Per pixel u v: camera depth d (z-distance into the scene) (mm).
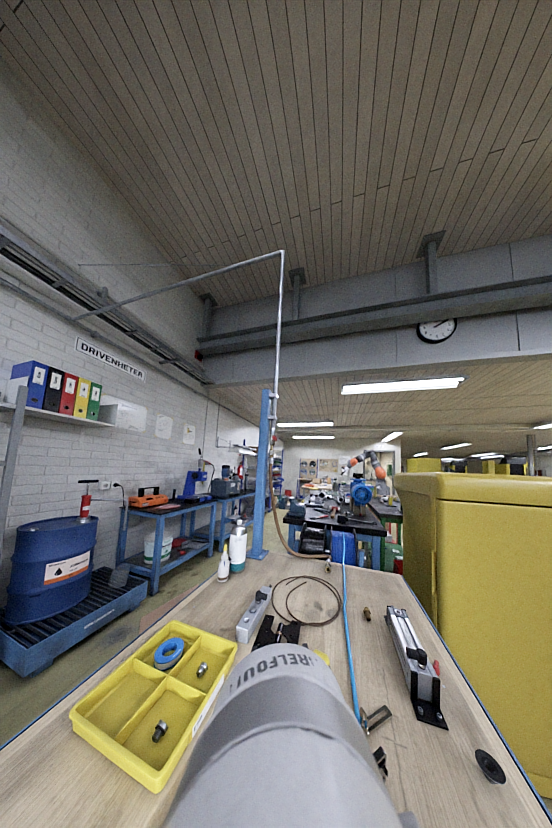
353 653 377
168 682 296
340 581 629
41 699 857
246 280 2498
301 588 583
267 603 501
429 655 377
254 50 1055
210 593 538
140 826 177
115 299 1694
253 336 2523
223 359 2835
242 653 367
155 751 228
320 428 5248
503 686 698
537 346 1747
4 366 1172
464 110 1198
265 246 2092
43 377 1168
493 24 931
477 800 199
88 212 1538
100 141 1408
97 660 1057
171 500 2275
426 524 982
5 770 202
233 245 2097
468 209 1681
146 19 976
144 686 298
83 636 1133
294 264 2266
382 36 993
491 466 5141
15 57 1077
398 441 6378
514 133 1264
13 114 1138
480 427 4168
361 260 2178
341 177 1549
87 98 1224
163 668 324
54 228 1355
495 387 2466
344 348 2304
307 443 7310
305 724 54
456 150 1365
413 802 199
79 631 1114
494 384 2389
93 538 1354
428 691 295
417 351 2058
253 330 2491
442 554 814
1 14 953
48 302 1347
